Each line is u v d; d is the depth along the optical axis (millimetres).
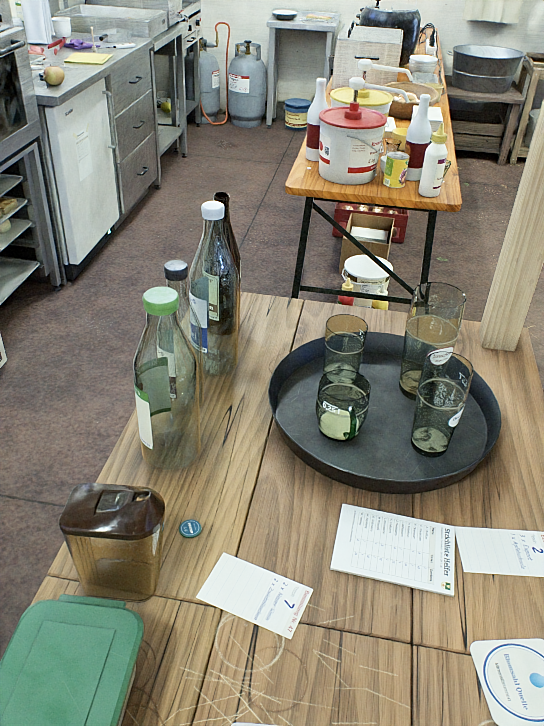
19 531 1990
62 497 2102
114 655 623
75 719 573
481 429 1009
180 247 3519
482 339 1196
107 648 626
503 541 845
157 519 687
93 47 3244
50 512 2052
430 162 2147
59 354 2712
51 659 616
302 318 1253
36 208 2849
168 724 650
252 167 4510
